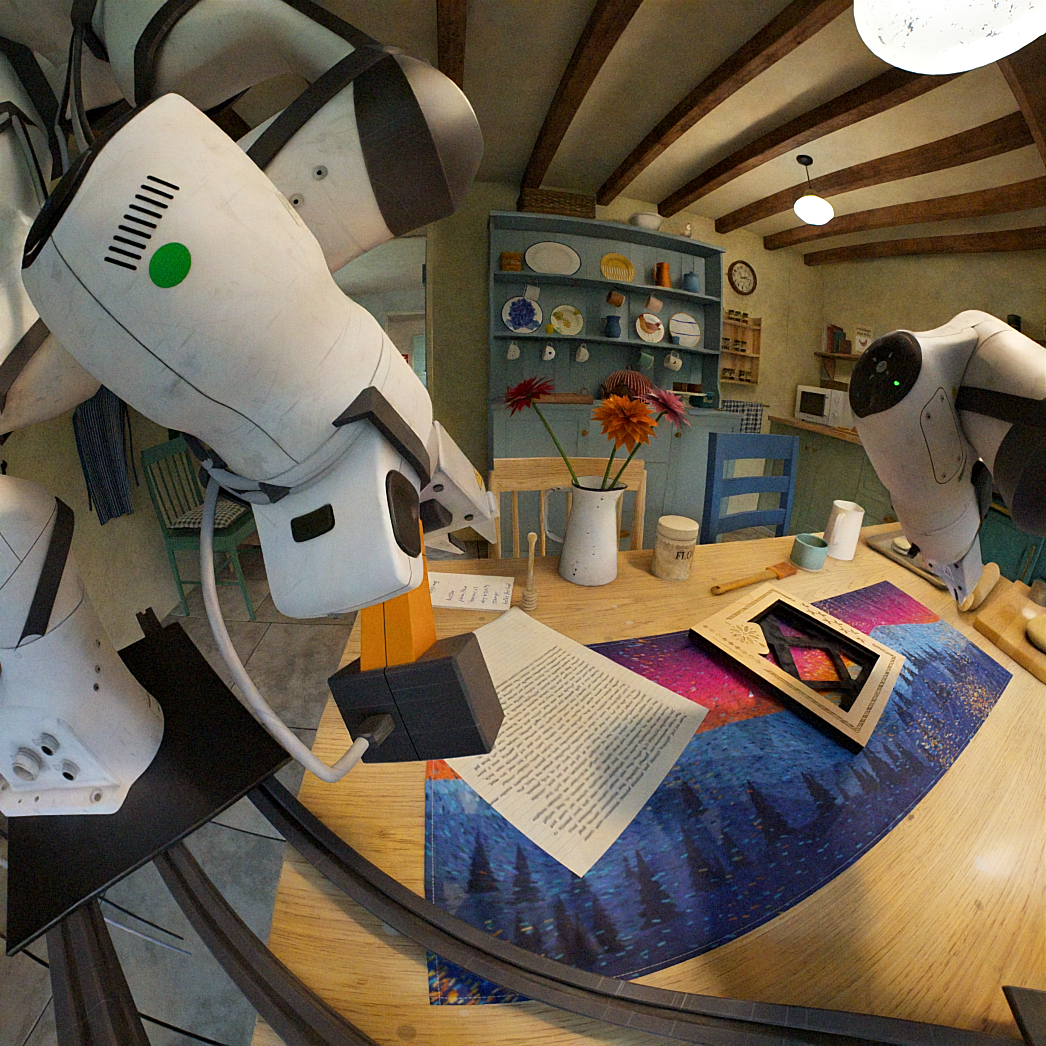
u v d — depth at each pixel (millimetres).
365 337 127
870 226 1146
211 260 66
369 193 122
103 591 1069
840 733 242
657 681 375
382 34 547
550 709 346
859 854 128
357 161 108
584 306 2140
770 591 487
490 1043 63
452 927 133
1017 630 229
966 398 118
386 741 145
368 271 3665
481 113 1126
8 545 98
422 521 221
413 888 175
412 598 165
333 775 103
